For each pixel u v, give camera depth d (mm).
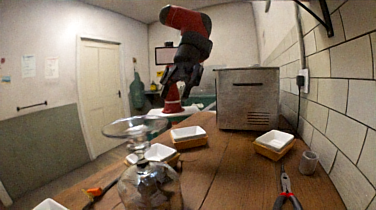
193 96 2166
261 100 483
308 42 307
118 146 2326
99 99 1993
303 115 396
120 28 2187
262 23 1257
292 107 529
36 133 941
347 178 116
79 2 1269
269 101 470
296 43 413
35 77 924
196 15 393
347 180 114
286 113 628
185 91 338
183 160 372
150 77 3145
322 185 171
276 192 204
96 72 1913
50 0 814
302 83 369
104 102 2091
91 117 1856
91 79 1834
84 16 1439
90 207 171
